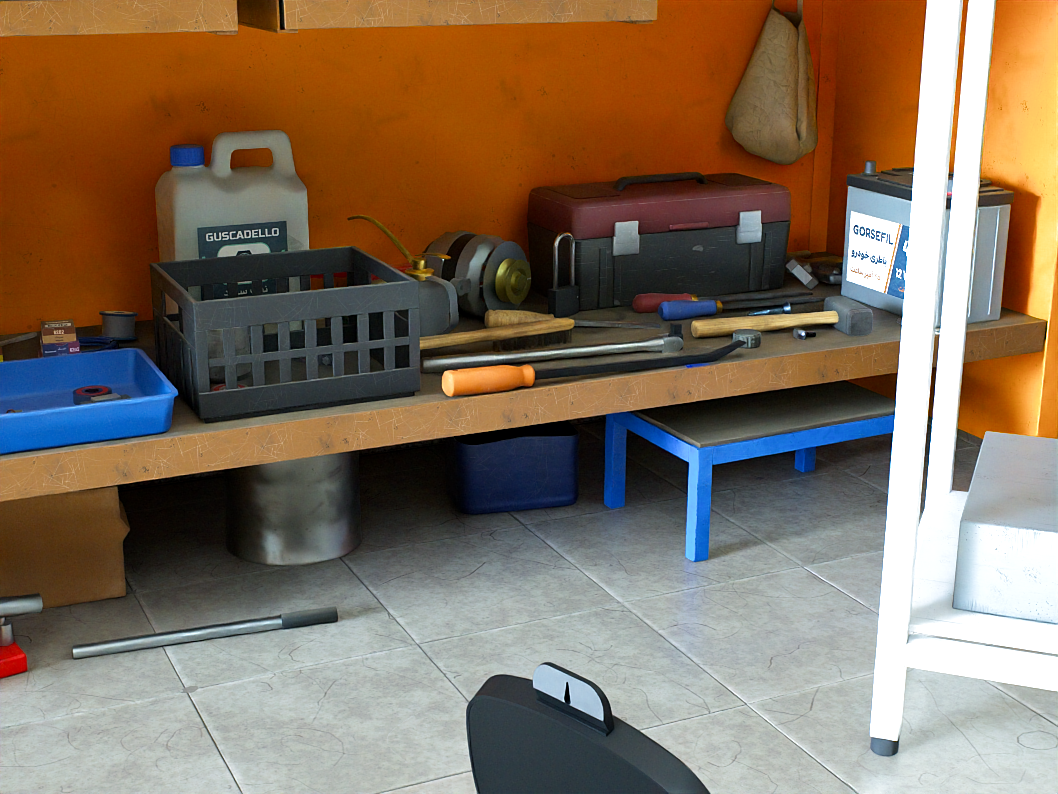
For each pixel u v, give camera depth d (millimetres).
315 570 2078
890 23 2562
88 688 1756
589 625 1920
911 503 1531
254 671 1797
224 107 2262
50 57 2140
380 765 1598
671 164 2616
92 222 2225
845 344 2180
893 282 2341
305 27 1681
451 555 2130
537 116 2484
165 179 2118
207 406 1811
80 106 2174
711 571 2081
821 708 1718
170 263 1981
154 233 2268
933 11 1397
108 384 1947
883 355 2149
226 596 1997
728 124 2639
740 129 2608
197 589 2018
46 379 1915
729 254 2441
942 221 1453
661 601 1988
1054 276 2242
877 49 2601
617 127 2552
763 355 2122
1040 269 2317
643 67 2543
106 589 1981
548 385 1980
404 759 1610
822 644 1871
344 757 1613
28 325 2225
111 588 1983
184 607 1965
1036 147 2294
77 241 2223
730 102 2625
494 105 2446
